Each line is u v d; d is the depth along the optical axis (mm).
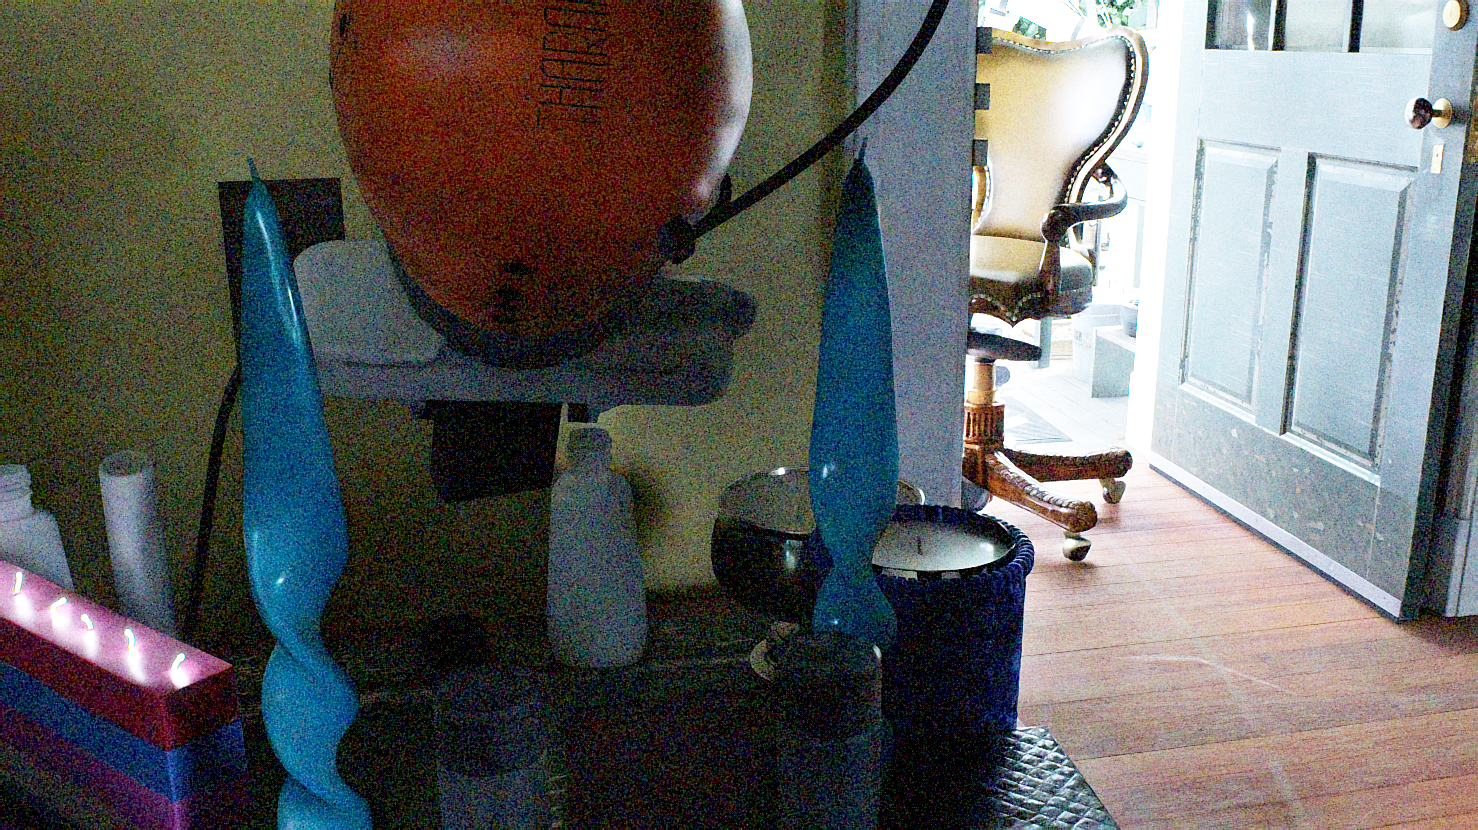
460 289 426
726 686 728
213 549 856
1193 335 3213
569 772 461
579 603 738
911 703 592
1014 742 583
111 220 790
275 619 434
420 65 339
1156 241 3438
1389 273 2488
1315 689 2280
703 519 918
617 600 738
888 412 480
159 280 805
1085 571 2801
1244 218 2958
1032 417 3913
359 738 676
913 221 871
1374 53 2480
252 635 877
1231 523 3066
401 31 340
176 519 846
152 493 674
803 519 697
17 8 749
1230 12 3174
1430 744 2093
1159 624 2543
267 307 414
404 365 545
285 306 411
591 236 378
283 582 438
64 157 776
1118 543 2953
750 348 892
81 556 840
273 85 789
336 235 814
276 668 456
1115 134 2886
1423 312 2395
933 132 858
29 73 760
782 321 891
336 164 808
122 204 789
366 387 589
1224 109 2999
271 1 776
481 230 376
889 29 835
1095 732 2151
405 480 869
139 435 827
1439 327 2356
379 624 892
